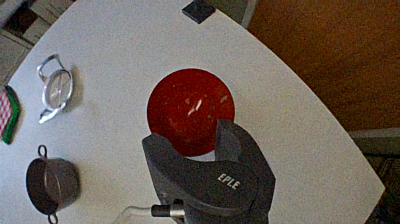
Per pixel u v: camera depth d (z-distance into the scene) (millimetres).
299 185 282
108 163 302
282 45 765
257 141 299
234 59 324
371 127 577
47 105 312
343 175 278
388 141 517
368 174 273
